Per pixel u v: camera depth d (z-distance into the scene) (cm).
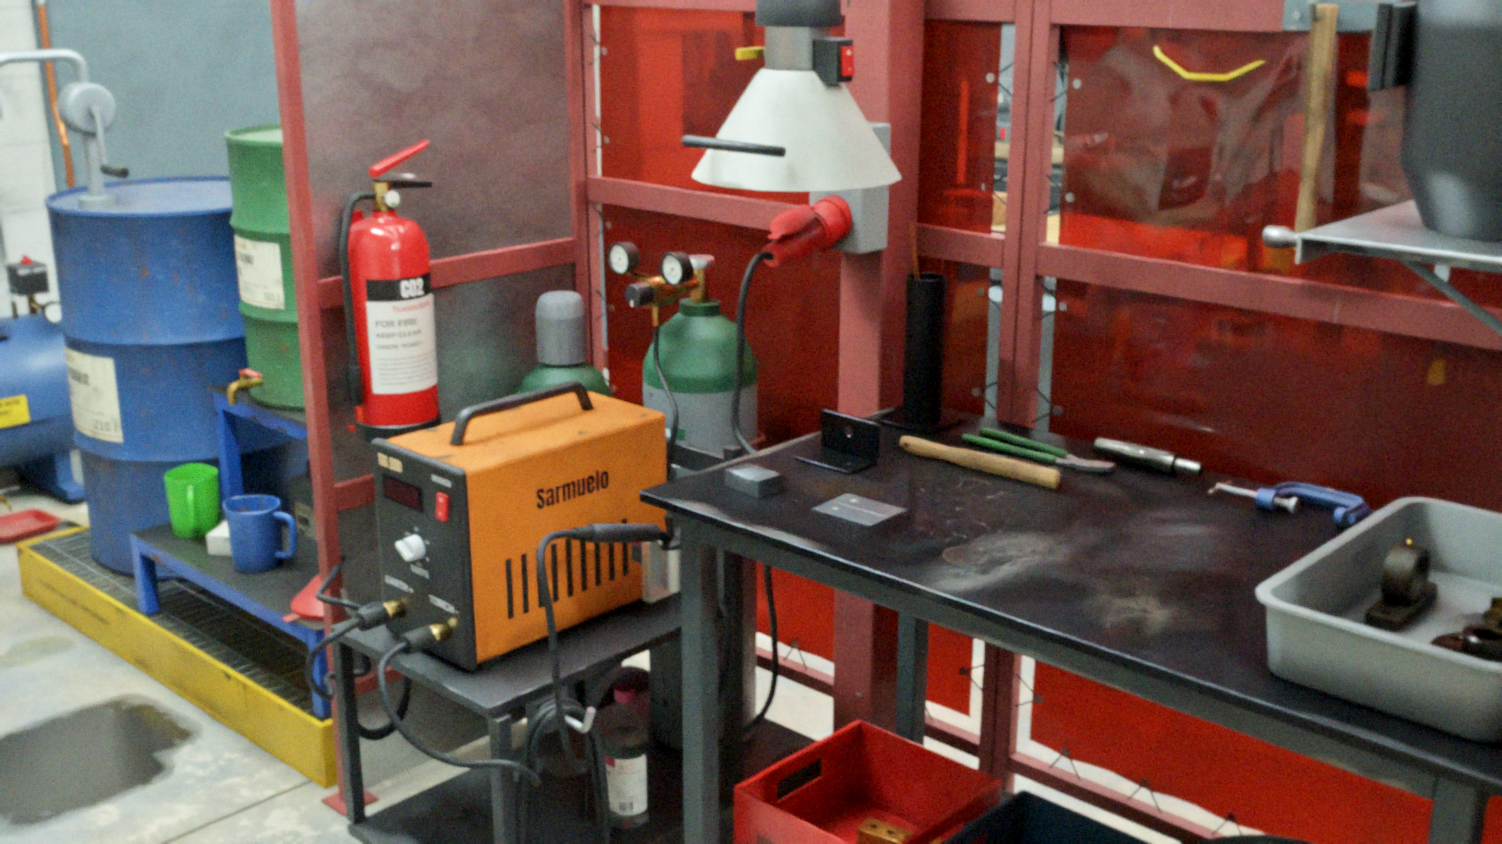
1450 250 144.2
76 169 488.9
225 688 328.1
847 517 209.7
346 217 261.4
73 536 401.5
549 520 243.7
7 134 471.6
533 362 313.8
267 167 323.9
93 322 356.5
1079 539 203.2
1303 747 162.2
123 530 371.2
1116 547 200.6
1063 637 175.4
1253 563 195.5
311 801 302.9
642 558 244.2
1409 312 205.8
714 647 227.8
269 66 529.3
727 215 287.8
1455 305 201.7
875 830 246.4
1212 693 163.7
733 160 216.0
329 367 279.2
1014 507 214.7
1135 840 223.7
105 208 357.8
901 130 249.3
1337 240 150.1
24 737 327.1
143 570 350.0
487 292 301.7
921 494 219.7
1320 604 174.8
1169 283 228.9
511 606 241.5
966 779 243.5
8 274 454.9
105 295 353.0
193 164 516.7
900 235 254.8
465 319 299.1
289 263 329.1
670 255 257.4
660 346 271.6
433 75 282.5
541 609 246.4
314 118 266.9
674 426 261.0
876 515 210.5
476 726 322.9
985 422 252.8
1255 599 184.7
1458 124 146.0
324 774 306.0
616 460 251.7
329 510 283.8
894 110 246.9
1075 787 261.1
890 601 197.7
